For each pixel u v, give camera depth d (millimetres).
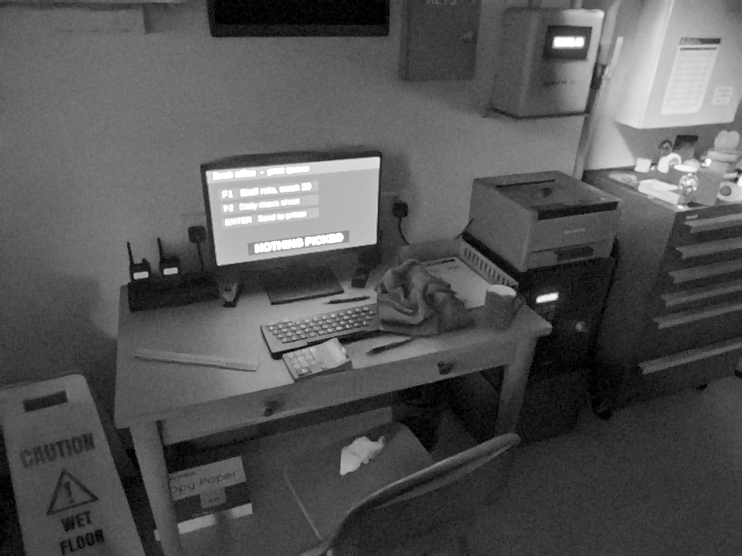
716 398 2319
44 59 1269
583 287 1786
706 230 1754
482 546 1673
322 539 1184
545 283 1712
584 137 1867
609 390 2048
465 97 1712
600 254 1761
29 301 1512
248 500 1740
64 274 1513
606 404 2074
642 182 1835
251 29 1340
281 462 1948
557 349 1886
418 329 1398
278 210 1469
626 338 1930
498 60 1665
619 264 1910
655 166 2104
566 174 1919
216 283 1523
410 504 958
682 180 1668
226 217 1425
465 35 1514
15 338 1545
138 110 1392
